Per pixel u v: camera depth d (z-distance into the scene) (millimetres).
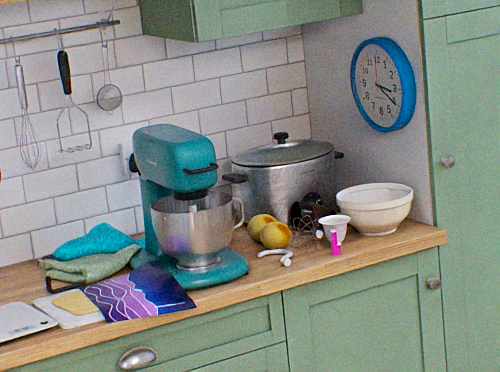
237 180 3614
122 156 3661
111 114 3600
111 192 3683
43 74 3528
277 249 3434
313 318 3393
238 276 3253
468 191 3579
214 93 3793
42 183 3577
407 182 3608
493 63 3550
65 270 3377
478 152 3574
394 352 3542
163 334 3173
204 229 3188
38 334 3030
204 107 3787
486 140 3581
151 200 3376
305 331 3377
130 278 3317
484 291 3665
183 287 3204
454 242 3573
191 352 3229
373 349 3505
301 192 3634
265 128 3897
